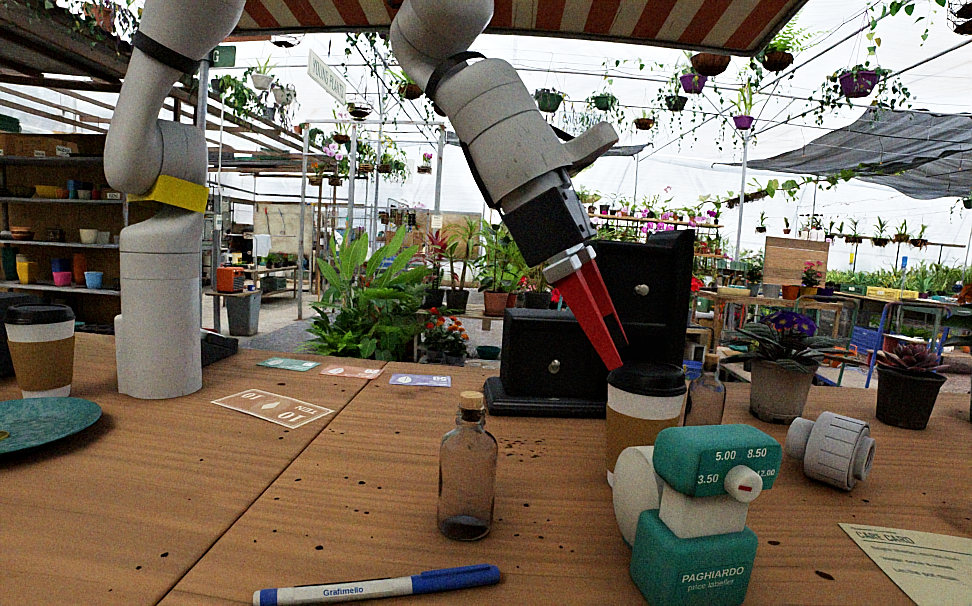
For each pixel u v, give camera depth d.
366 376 0.696
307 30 1.937
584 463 0.454
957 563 0.298
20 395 0.496
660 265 0.581
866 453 0.380
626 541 0.321
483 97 0.365
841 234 7.623
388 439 0.484
